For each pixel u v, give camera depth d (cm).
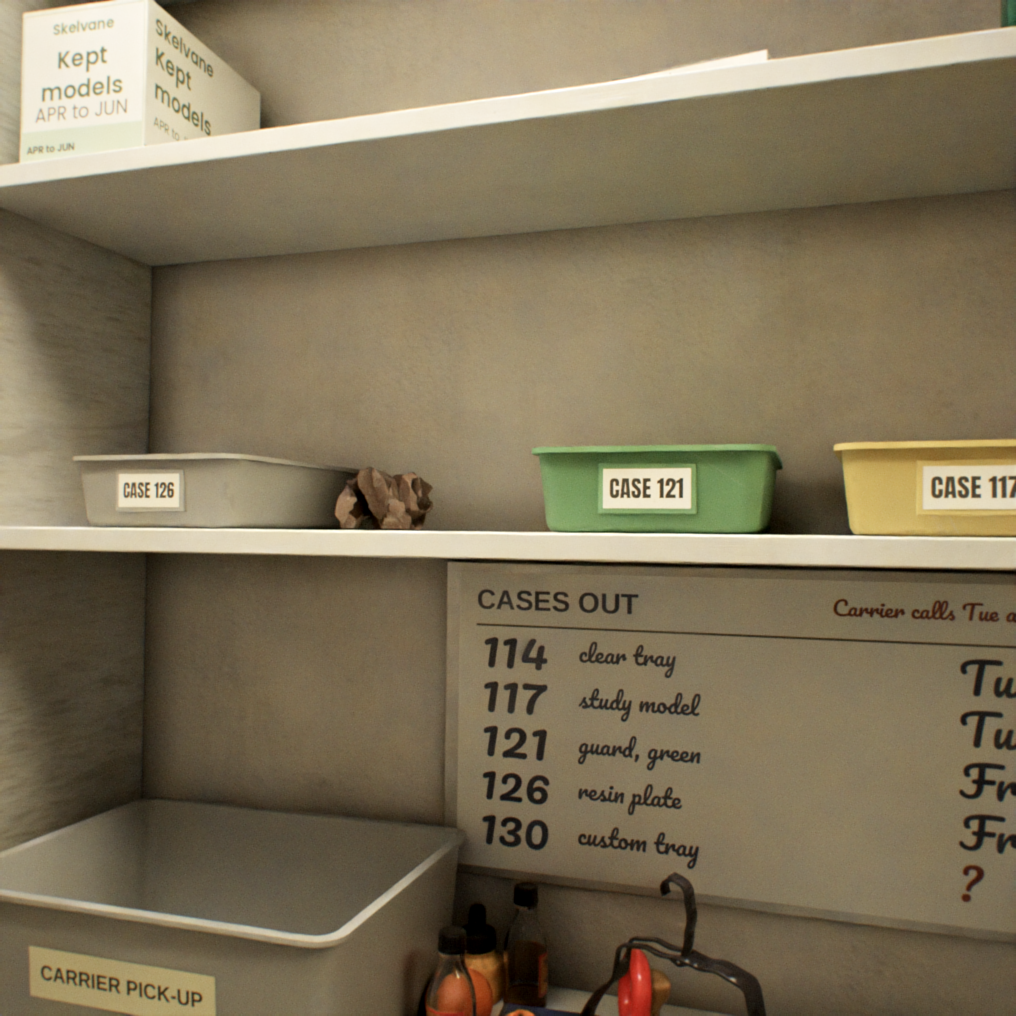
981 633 84.0
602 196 88.2
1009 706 83.2
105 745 106.6
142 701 112.1
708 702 91.1
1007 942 82.8
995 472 63.0
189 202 91.0
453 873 93.5
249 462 83.3
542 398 98.5
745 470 68.1
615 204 90.3
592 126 73.0
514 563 97.5
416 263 103.3
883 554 63.4
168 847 104.9
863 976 87.6
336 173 83.2
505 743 97.2
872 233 89.0
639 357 95.5
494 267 100.5
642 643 93.2
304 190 87.4
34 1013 78.2
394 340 103.8
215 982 73.0
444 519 101.5
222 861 102.8
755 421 91.8
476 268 101.1
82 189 87.8
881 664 86.4
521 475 99.0
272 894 100.8
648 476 69.8
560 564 96.0
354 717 104.1
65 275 101.0
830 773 87.5
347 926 72.5
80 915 76.5
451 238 101.3
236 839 102.6
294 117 108.4
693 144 76.2
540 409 98.5
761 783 89.4
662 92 68.8
